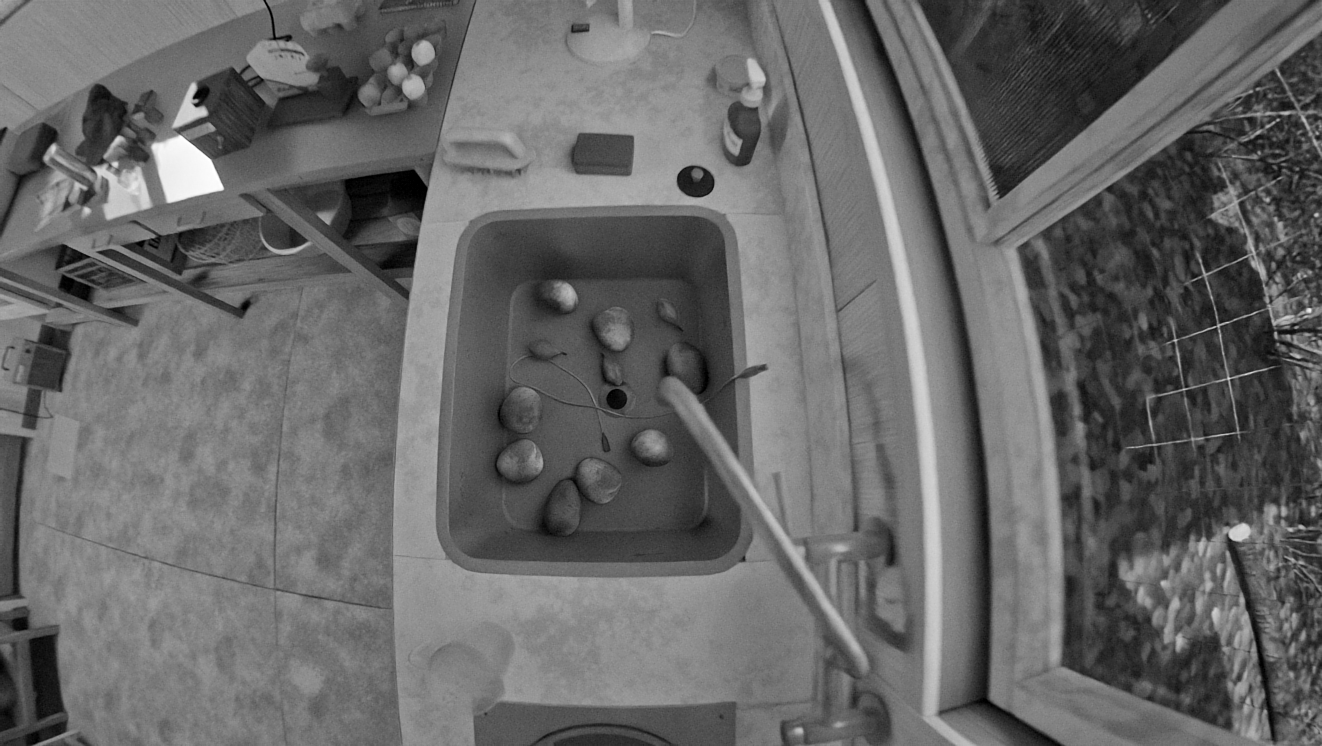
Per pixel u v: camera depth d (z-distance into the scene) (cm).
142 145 76.0
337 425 149.5
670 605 55.9
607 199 69.3
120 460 143.5
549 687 53.2
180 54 83.9
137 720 115.4
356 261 118.9
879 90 45.5
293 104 74.0
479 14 80.6
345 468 146.0
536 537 72.4
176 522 138.6
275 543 139.2
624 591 56.4
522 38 78.4
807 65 57.9
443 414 61.4
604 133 68.7
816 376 58.1
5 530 121.1
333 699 126.2
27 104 79.5
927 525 34.5
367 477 145.5
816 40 53.5
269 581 135.4
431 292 65.7
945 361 38.0
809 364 60.7
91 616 125.1
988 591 33.2
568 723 51.8
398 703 51.9
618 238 74.9
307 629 131.9
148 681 120.9
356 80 75.4
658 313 86.1
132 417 148.3
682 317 87.7
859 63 46.5
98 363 154.2
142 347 156.1
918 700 31.7
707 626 55.3
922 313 39.1
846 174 49.9
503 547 64.3
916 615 34.2
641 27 76.0
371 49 79.0
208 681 123.8
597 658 54.2
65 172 65.5
